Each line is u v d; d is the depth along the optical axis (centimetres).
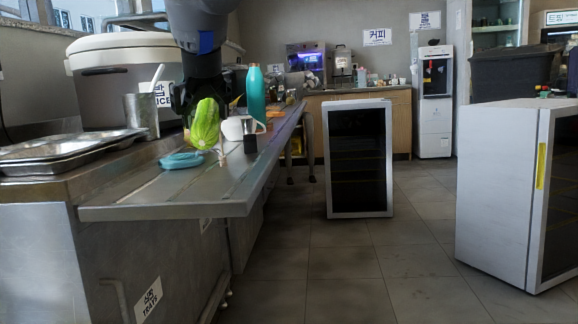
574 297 168.2
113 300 84.4
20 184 69.3
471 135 187.6
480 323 156.5
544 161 156.5
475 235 194.8
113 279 79.5
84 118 127.6
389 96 439.1
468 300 173.0
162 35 124.8
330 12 473.7
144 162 99.1
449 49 421.8
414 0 460.8
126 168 89.8
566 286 177.0
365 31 474.4
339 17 474.0
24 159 69.2
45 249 72.1
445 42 468.1
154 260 105.7
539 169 159.7
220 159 93.7
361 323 163.2
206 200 67.2
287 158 393.9
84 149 76.0
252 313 176.7
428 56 425.7
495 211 181.8
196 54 67.9
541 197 160.2
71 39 154.0
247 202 66.9
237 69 271.3
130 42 117.9
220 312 179.3
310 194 354.1
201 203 66.7
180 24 63.7
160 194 73.4
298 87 377.6
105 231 82.9
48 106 139.2
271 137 138.0
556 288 176.1
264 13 481.9
